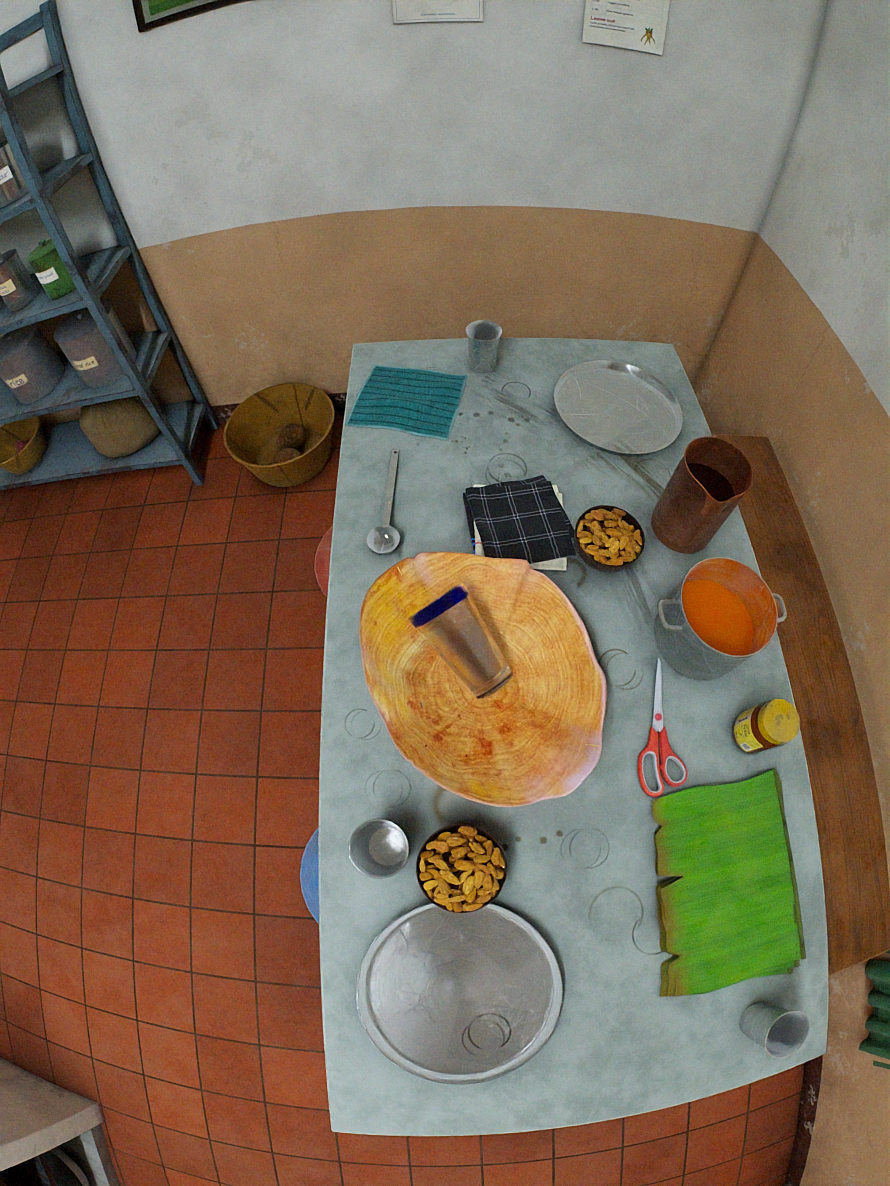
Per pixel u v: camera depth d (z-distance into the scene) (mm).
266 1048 1068
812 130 883
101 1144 780
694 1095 493
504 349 1112
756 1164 797
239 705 1515
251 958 1189
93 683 1534
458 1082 514
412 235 1370
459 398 1037
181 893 1259
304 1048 1076
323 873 660
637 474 955
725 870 642
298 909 1258
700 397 1890
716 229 1312
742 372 1561
